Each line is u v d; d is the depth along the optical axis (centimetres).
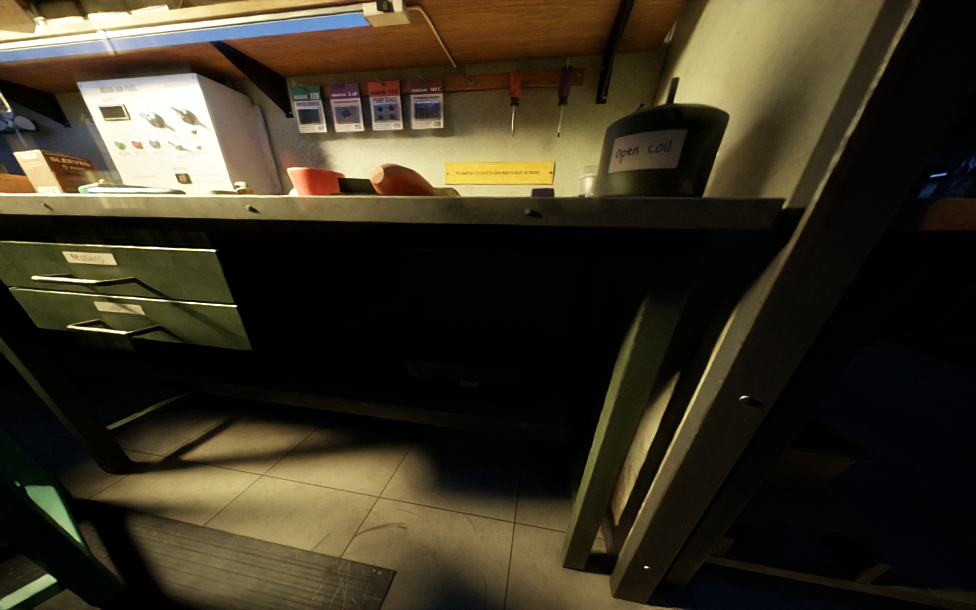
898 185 21.9
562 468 83.9
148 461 83.0
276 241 37.8
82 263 43.0
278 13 56.6
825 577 47.3
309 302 53.9
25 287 47.8
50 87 91.8
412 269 101.3
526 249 32.5
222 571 57.1
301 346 113.1
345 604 52.6
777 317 27.6
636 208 25.9
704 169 30.2
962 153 200.1
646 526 44.6
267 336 46.4
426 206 29.2
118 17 61.4
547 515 70.0
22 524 41.1
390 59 72.0
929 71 19.2
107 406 107.0
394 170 34.8
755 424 33.0
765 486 55.1
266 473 80.0
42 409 104.5
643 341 34.4
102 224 41.8
